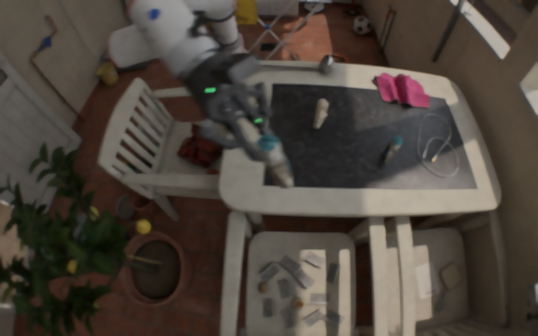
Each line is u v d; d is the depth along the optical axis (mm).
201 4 625
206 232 1388
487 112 830
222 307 628
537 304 334
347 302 805
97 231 453
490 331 521
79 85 1826
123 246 532
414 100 871
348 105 879
